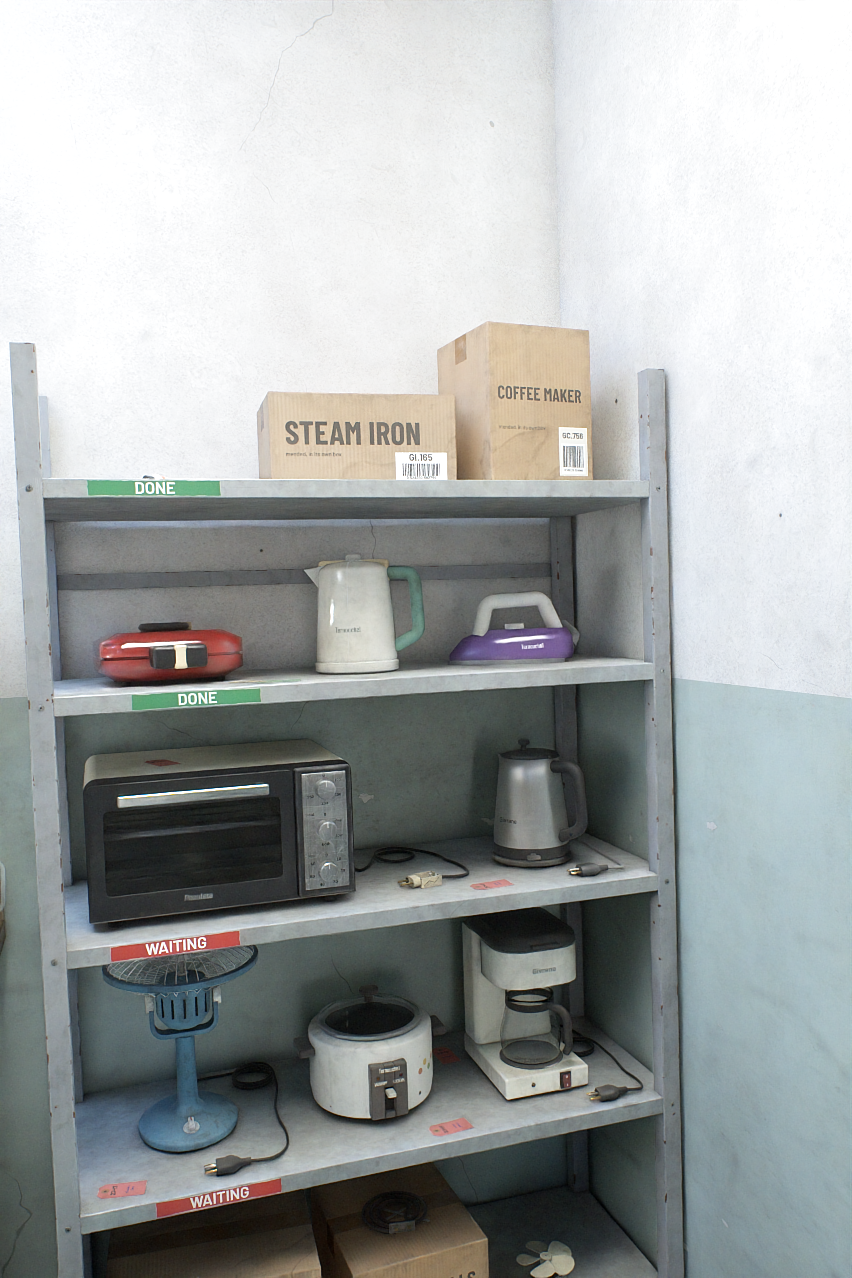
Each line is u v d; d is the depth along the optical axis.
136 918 1.654
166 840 1.856
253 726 2.071
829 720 1.476
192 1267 1.757
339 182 2.083
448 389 2.001
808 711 1.519
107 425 1.964
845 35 1.381
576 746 2.241
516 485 1.755
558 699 2.239
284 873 1.711
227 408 2.032
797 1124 1.589
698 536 1.773
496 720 2.233
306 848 1.720
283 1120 1.853
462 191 2.164
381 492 1.683
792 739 1.557
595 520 2.133
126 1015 2.015
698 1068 1.853
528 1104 1.881
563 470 1.915
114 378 1.964
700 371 1.744
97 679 1.909
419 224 2.138
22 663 1.933
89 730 1.974
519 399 1.873
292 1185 1.680
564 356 1.909
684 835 1.861
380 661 1.824
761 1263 1.697
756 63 1.563
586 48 2.074
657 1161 1.920
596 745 2.177
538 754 1.952
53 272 1.924
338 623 1.815
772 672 1.596
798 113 1.478
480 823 2.230
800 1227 1.594
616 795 2.102
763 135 1.555
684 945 1.879
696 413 1.761
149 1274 1.743
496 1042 2.042
